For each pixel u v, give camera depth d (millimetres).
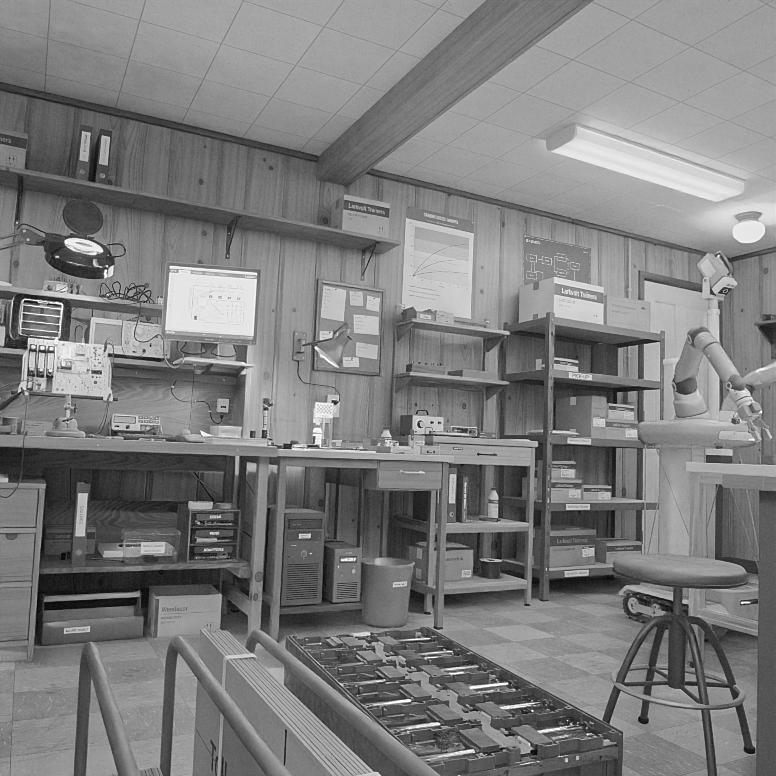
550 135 3338
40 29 2605
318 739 626
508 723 1607
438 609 3007
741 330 5076
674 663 1809
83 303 2851
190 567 2639
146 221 3282
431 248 4000
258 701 724
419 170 3833
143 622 2901
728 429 3079
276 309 3556
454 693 1798
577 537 3893
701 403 3141
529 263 4322
